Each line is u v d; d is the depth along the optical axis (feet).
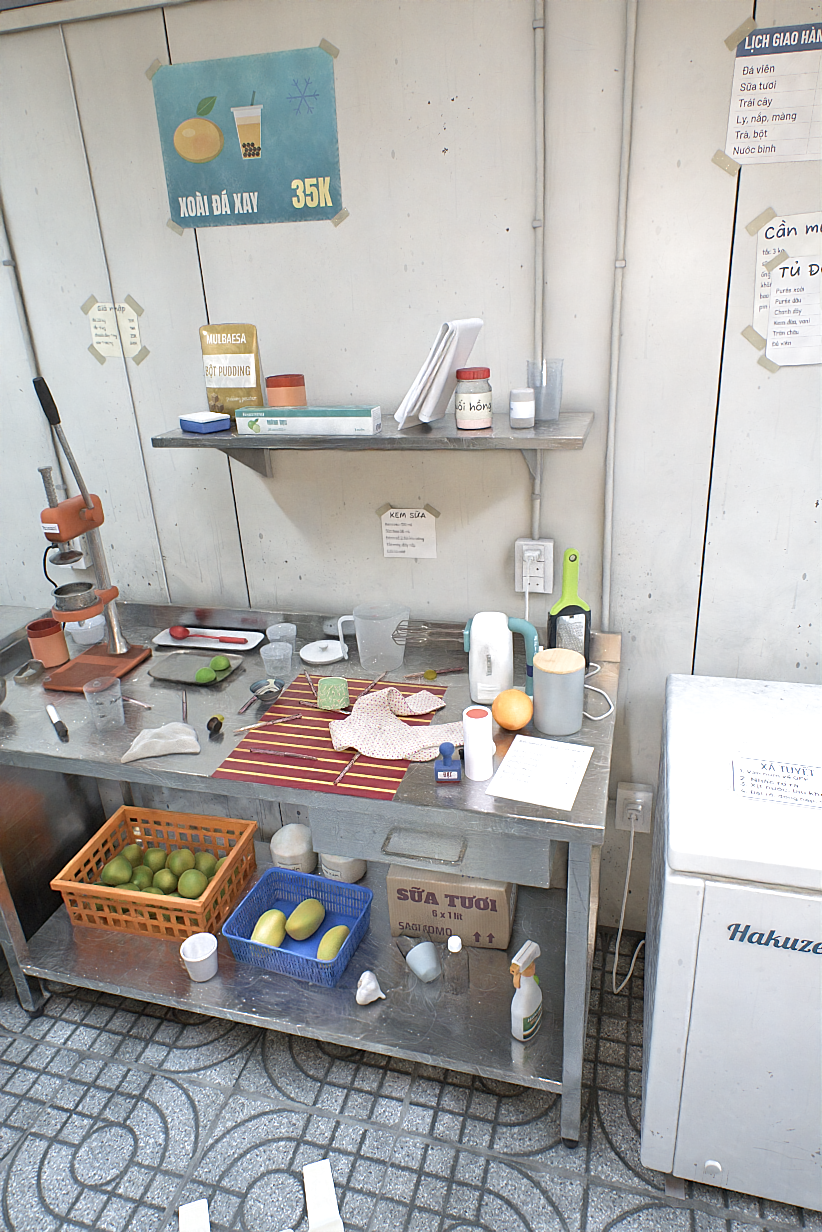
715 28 4.439
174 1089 6.014
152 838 7.508
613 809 6.630
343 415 5.059
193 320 5.964
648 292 5.048
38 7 5.330
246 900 6.510
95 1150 5.620
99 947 6.539
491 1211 5.115
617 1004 6.488
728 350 5.052
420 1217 5.105
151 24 5.238
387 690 5.329
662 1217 5.028
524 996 5.423
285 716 5.483
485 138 4.962
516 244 5.150
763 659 5.775
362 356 5.717
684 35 4.490
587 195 4.931
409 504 6.064
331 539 6.367
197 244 5.742
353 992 5.989
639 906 6.946
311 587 6.595
